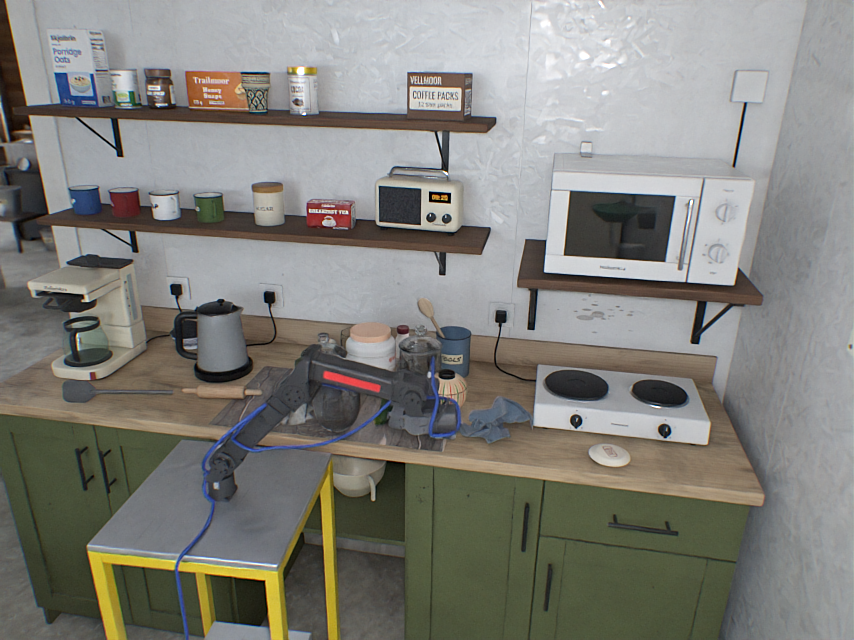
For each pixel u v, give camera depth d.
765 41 1.723
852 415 1.253
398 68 1.916
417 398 1.359
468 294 2.134
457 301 2.150
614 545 1.702
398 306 2.196
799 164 1.629
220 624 1.877
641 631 1.793
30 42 2.080
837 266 1.370
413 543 1.816
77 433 1.893
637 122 1.852
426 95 1.757
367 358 1.934
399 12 1.860
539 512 1.702
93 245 2.325
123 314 2.101
